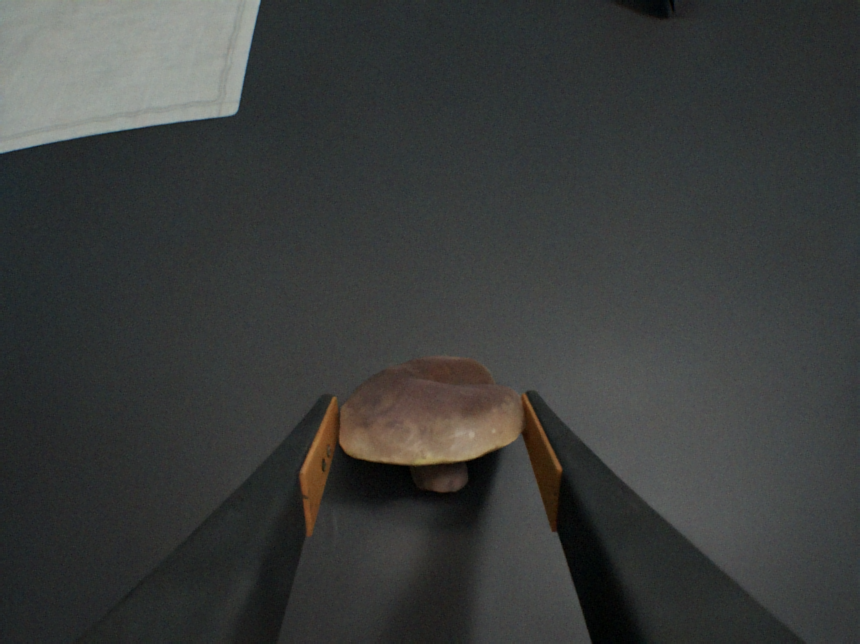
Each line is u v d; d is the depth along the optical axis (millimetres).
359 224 229
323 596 167
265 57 277
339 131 252
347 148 248
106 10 304
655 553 88
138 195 235
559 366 204
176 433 189
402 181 239
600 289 218
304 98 262
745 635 66
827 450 189
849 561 170
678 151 253
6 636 153
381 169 242
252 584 86
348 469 186
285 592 104
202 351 203
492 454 189
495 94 265
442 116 258
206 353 203
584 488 112
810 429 193
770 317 215
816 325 213
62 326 206
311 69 272
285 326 208
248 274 218
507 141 251
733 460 188
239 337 206
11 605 157
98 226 228
